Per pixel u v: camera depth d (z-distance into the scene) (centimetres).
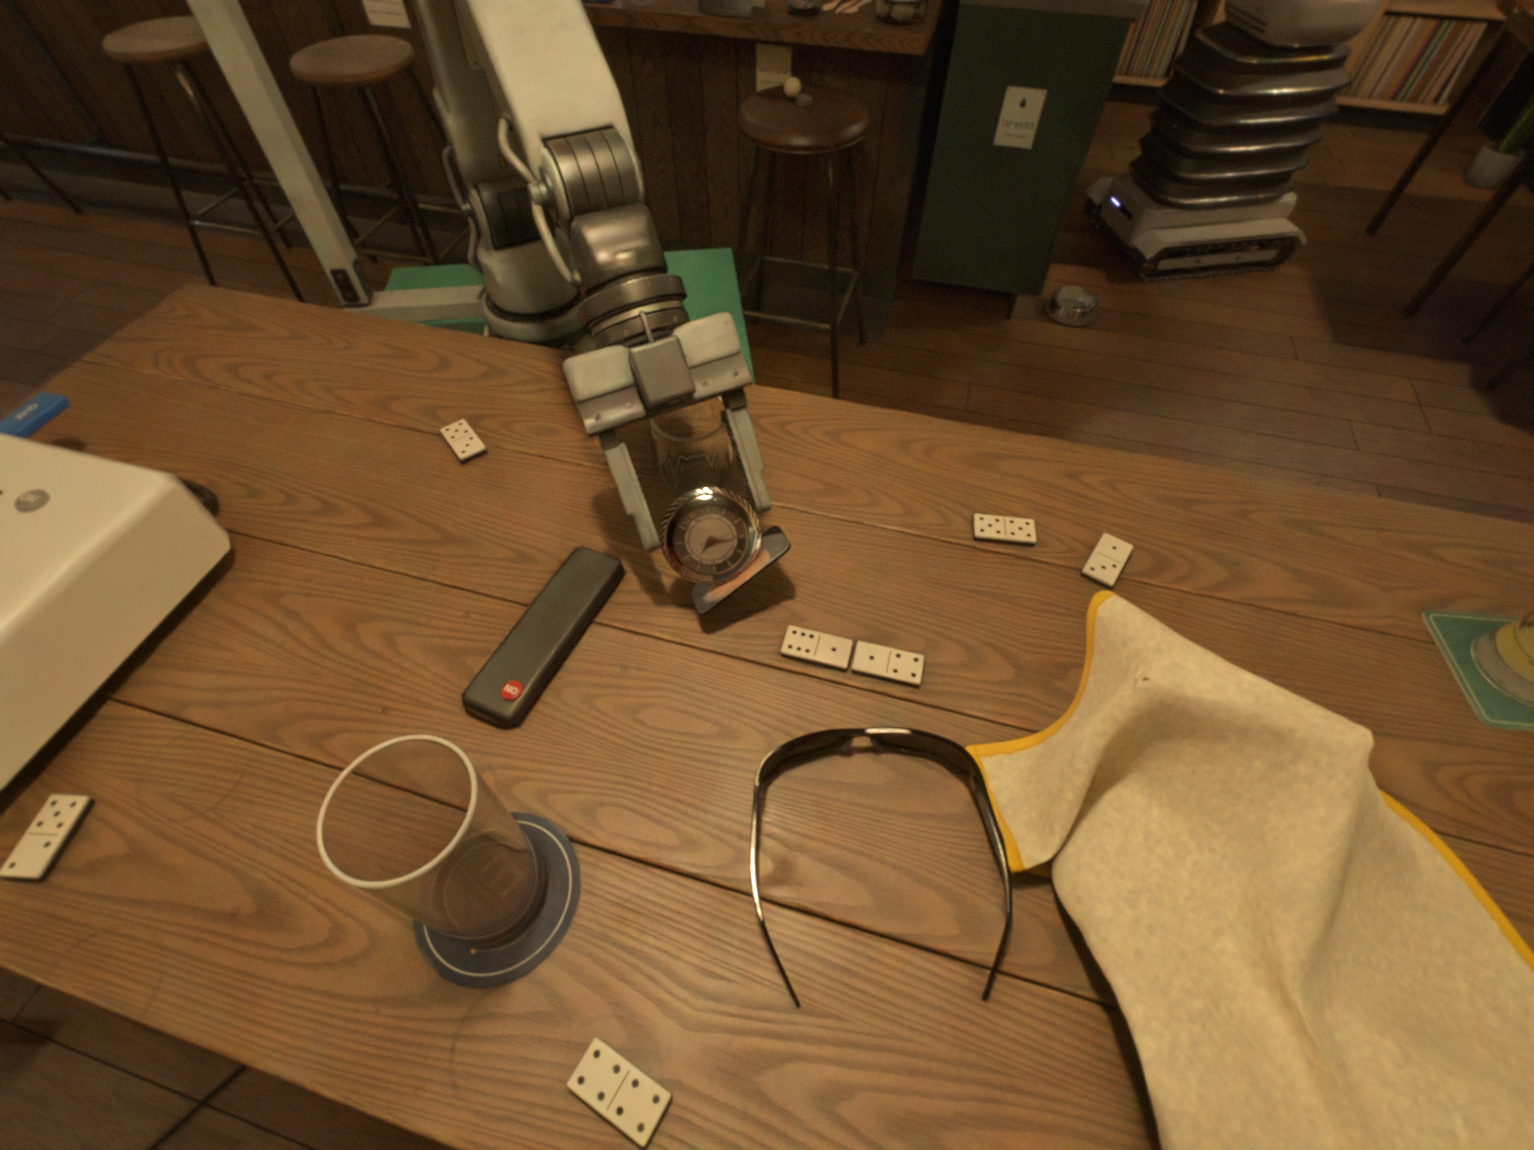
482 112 70.0
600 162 42.5
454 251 277.5
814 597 54.6
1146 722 37.9
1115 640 40.8
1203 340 241.5
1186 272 265.0
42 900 41.6
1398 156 326.9
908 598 54.6
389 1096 36.0
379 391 69.7
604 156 42.6
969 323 247.8
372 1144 112.8
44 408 58.3
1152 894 37.7
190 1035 37.5
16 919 41.0
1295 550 57.4
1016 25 186.7
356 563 57.2
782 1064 36.7
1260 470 203.7
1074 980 39.0
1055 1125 35.2
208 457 64.1
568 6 44.3
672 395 43.5
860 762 46.6
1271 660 51.2
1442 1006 38.0
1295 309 252.5
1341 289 260.3
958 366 233.1
